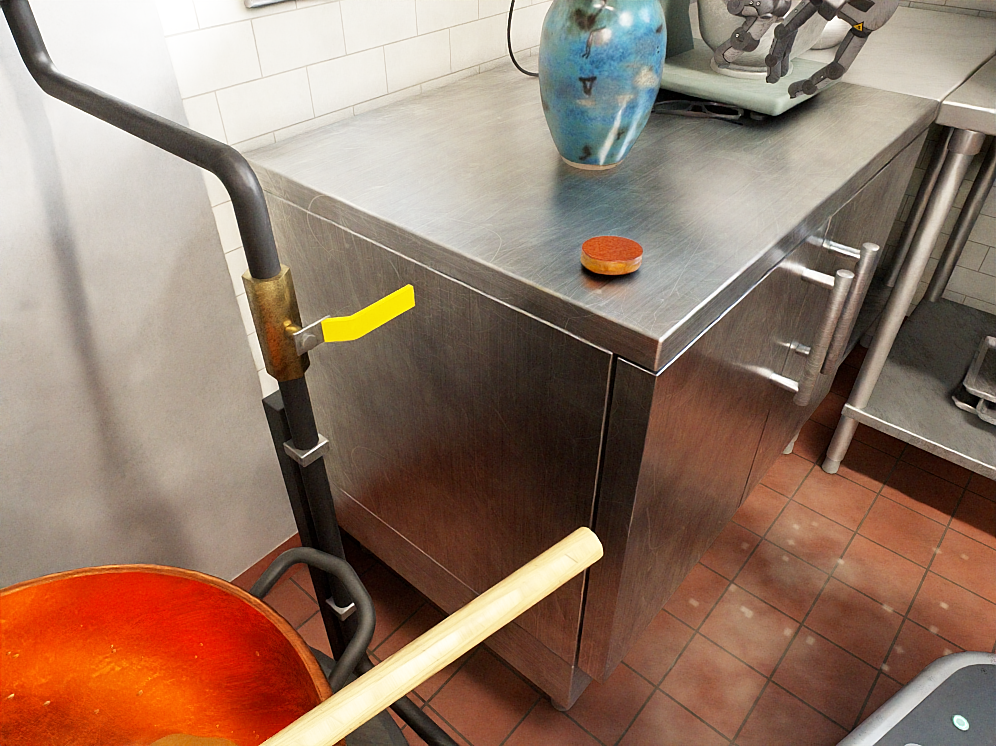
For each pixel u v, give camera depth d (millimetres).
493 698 1305
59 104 817
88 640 723
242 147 1019
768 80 869
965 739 989
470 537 1098
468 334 847
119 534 1127
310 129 1093
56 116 820
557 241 801
